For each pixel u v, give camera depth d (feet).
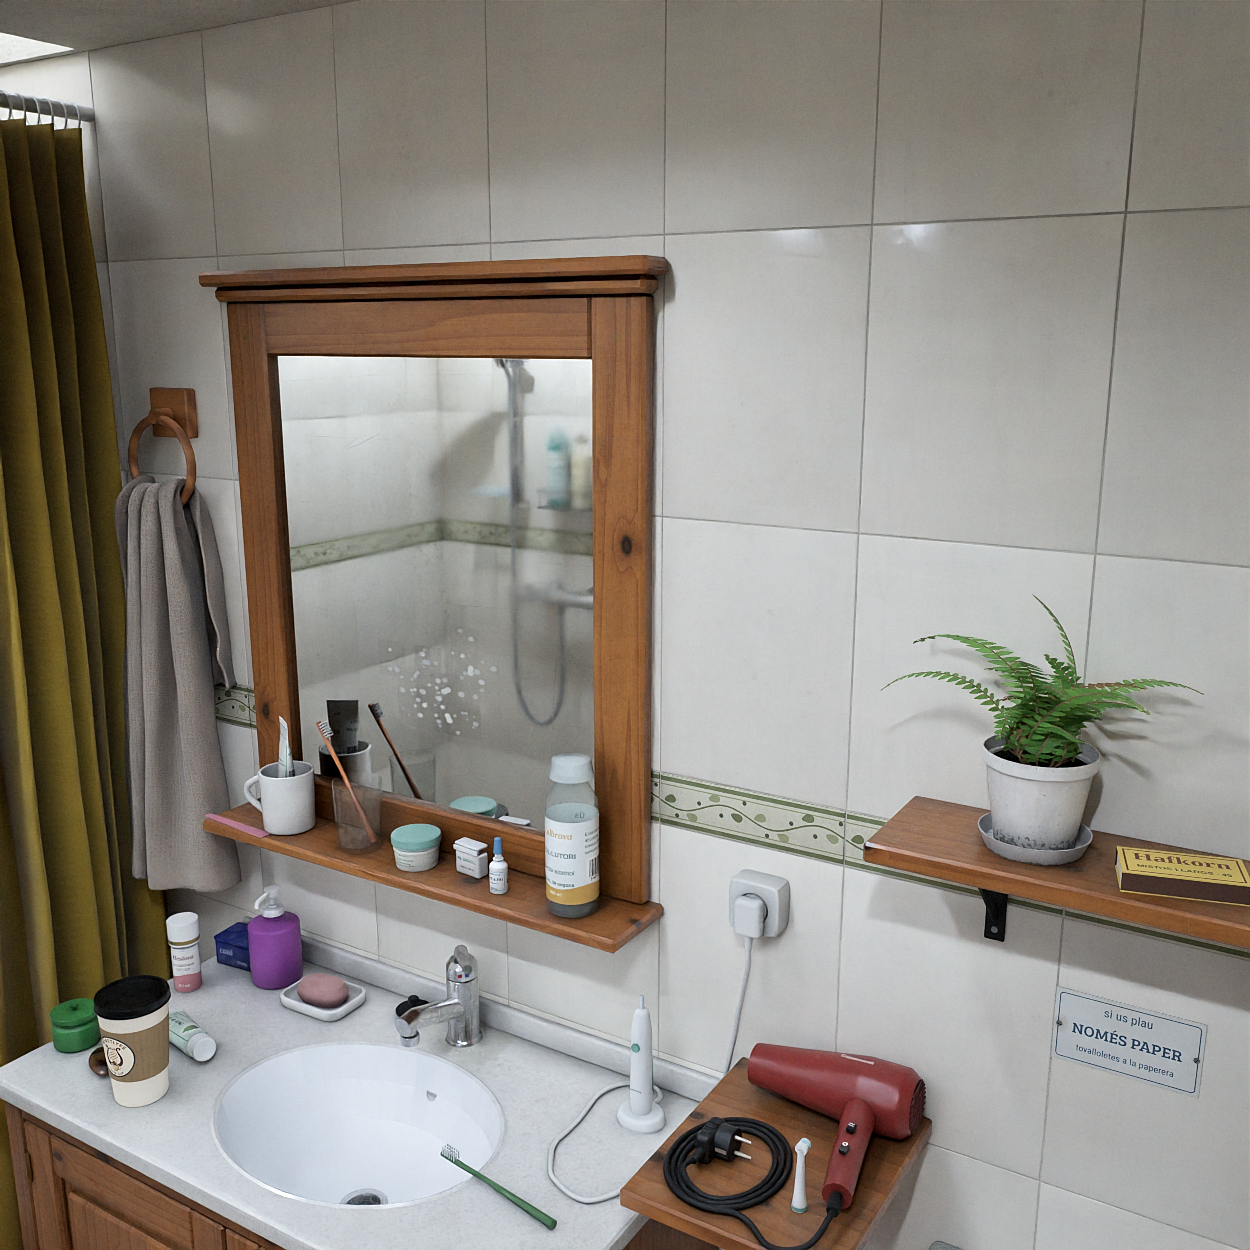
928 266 4.129
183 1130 5.088
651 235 4.650
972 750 4.377
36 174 5.849
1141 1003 4.236
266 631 6.065
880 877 4.665
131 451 6.239
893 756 4.541
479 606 5.382
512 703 5.391
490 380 5.115
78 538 6.252
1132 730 4.075
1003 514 4.159
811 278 4.350
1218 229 3.664
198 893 6.913
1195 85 3.623
